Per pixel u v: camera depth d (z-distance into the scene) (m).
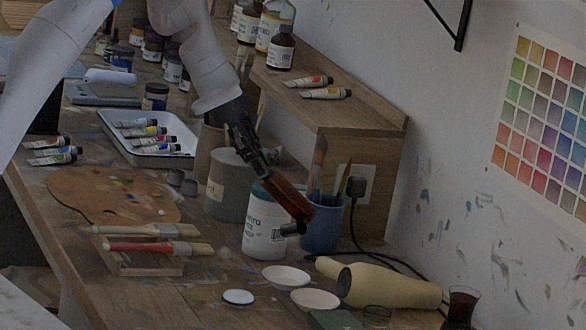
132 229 2.589
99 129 3.228
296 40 3.321
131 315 2.345
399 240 2.963
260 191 2.663
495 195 2.652
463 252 2.747
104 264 2.514
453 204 2.779
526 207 2.565
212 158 2.833
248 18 3.242
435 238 2.837
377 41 3.053
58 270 2.664
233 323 2.412
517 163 2.582
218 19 3.477
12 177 2.894
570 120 2.444
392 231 2.988
